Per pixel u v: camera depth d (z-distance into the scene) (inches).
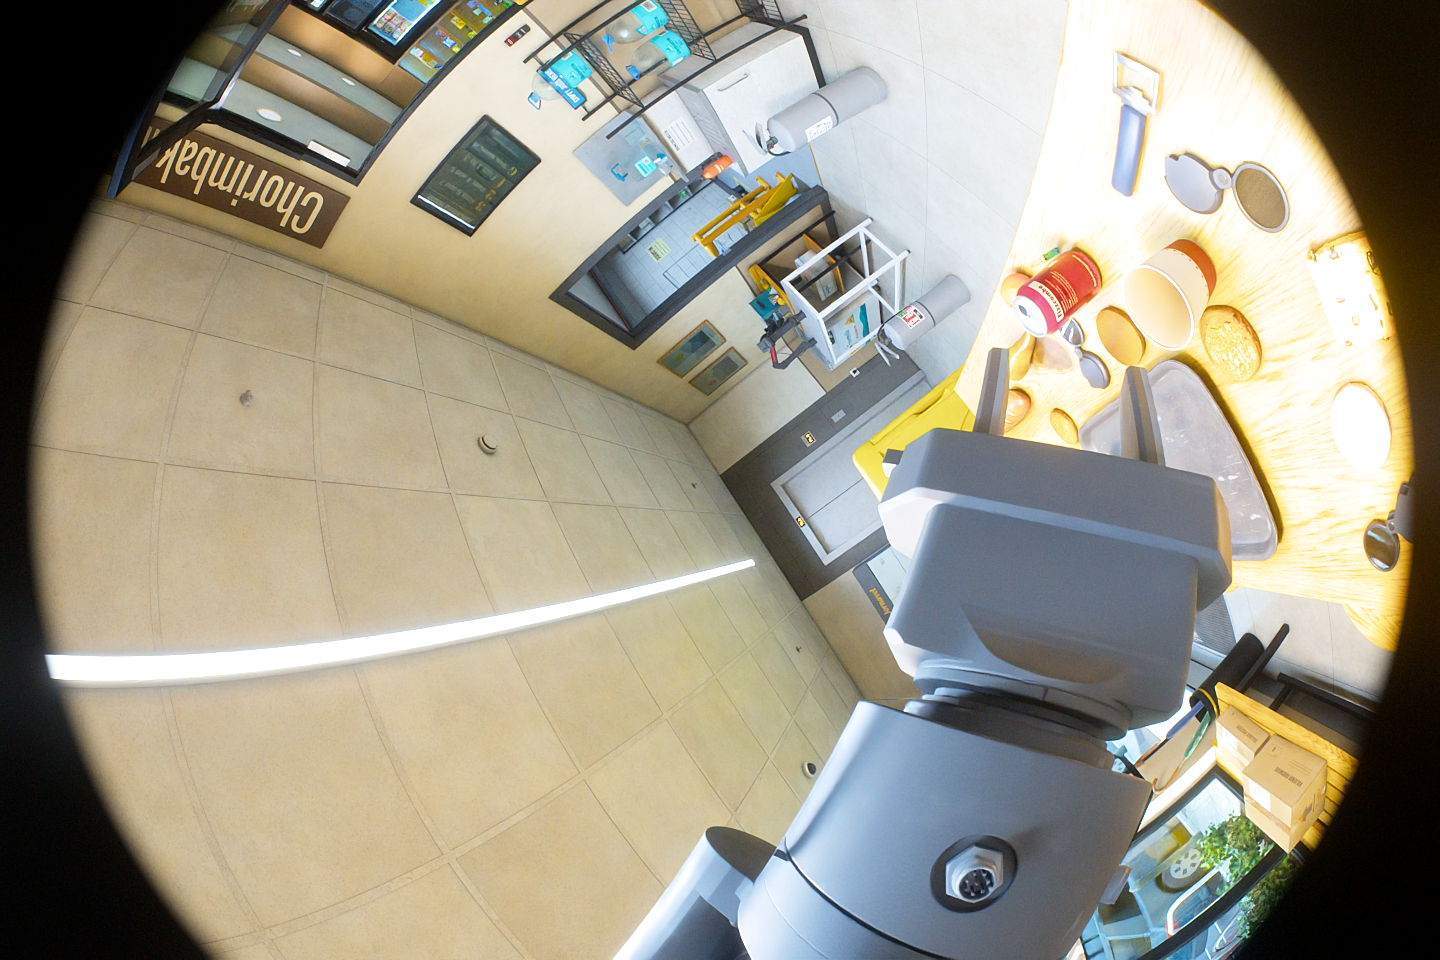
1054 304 13.21
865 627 171.28
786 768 86.77
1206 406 9.72
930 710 3.21
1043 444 3.74
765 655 119.11
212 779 10.22
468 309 86.79
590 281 222.03
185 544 17.88
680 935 2.97
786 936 2.04
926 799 2.23
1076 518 3.17
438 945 16.74
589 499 95.63
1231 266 5.15
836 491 185.57
